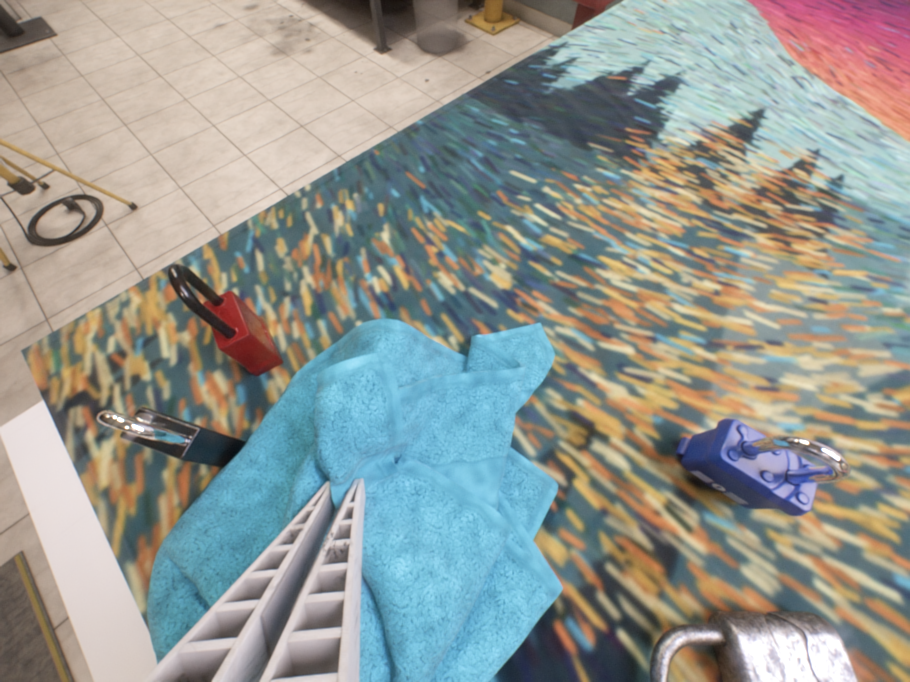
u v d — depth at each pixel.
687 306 0.277
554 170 0.351
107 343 0.263
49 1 2.254
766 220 0.319
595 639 0.183
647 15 0.503
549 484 0.214
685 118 0.390
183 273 0.189
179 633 0.165
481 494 0.190
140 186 1.456
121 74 1.852
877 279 0.288
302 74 1.848
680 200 0.331
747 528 0.206
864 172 0.348
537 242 0.308
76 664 0.761
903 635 0.183
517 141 0.372
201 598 0.176
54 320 1.160
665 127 0.383
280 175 1.485
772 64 0.442
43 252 1.294
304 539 0.126
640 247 0.305
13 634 0.781
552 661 0.179
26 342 1.123
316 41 2.008
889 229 0.313
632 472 0.220
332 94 1.762
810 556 0.199
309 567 0.127
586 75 0.431
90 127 1.642
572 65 0.442
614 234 0.312
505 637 0.170
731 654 0.168
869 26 0.487
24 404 1.029
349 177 0.347
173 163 1.522
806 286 0.285
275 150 1.561
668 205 0.328
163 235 1.331
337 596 0.100
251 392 0.245
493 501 0.191
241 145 1.578
